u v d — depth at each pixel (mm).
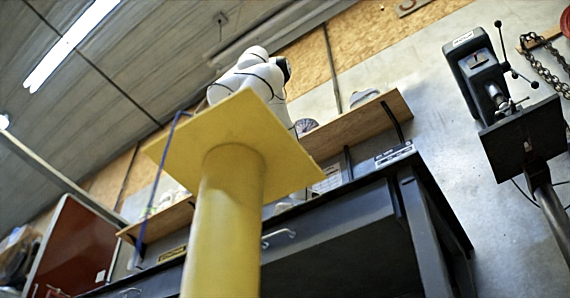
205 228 758
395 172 1064
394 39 2527
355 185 1098
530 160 1166
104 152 4463
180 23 3382
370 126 2029
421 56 2248
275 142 931
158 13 3303
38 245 3023
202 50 3581
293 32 2406
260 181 906
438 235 1197
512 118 1053
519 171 1201
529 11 1905
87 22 3268
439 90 1986
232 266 696
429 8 2509
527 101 1591
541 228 1233
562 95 1484
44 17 3217
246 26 2356
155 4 3239
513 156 1152
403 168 1050
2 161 4534
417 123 1941
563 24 1614
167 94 3914
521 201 1347
